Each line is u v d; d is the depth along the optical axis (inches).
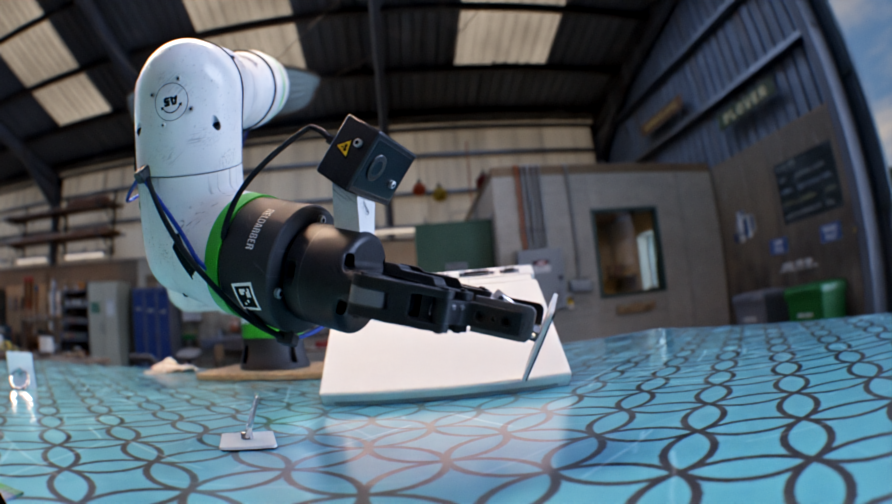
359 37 252.86
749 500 5.72
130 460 9.53
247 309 12.61
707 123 216.61
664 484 7.52
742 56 176.10
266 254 11.94
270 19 223.64
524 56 283.86
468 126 342.23
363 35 250.63
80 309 282.57
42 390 17.74
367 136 12.09
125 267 293.98
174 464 9.92
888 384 8.21
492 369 21.33
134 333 270.65
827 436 6.97
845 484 4.74
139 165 12.66
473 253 196.23
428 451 12.31
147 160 12.38
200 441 12.76
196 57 11.94
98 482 7.30
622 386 18.72
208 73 12.32
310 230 12.82
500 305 11.02
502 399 19.62
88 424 12.57
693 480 7.32
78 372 29.00
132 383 25.87
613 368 24.44
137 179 12.25
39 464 7.10
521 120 353.88
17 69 181.20
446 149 343.67
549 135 354.67
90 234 275.54
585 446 11.12
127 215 309.47
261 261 11.94
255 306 12.36
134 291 275.66
